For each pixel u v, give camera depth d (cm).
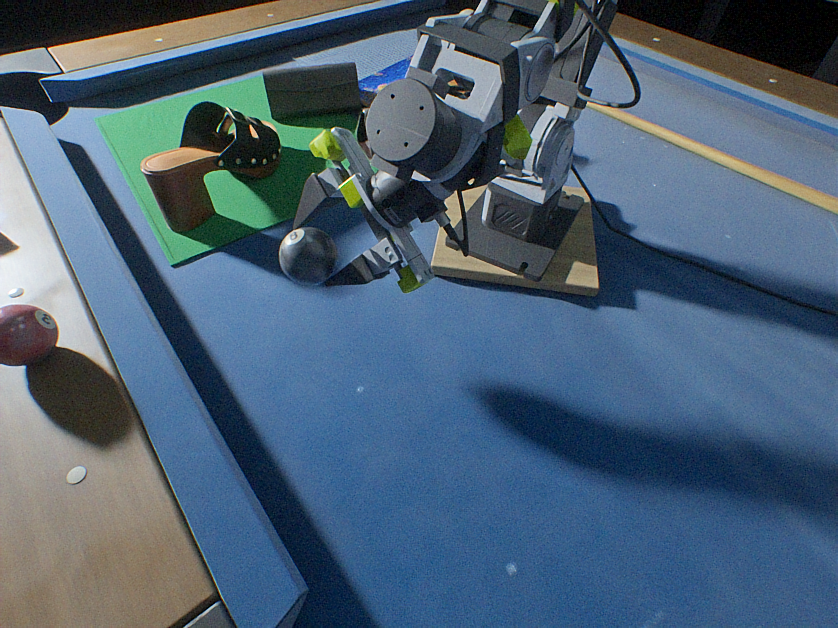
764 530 39.5
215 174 71.2
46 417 40.3
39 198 60.5
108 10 265.4
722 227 65.9
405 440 44.2
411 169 34.2
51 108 88.7
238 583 32.5
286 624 32.2
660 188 71.7
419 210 41.4
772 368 50.3
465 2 132.8
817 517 40.3
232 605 31.7
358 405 46.5
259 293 56.0
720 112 88.3
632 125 83.6
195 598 31.8
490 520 39.6
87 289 50.2
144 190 68.2
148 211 65.1
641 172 74.5
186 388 42.6
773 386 48.9
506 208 57.1
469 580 36.6
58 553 33.4
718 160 75.8
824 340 53.0
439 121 31.3
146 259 59.3
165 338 46.6
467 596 35.9
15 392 41.8
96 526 34.7
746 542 38.9
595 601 35.9
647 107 89.0
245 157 65.0
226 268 58.6
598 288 55.4
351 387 47.8
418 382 48.4
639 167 75.4
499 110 34.5
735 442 44.7
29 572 32.6
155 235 61.9
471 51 36.5
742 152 79.1
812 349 52.1
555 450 43.8
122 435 39.4
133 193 67.7
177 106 84.9
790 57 299.4
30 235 55.5
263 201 67.0
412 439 44.3
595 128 83.3
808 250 63.0
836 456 44.0
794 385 49.0
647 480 42.1
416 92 31.5
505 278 56.7
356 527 39.1
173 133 78.7
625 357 50.9
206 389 47.3
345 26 108.1
